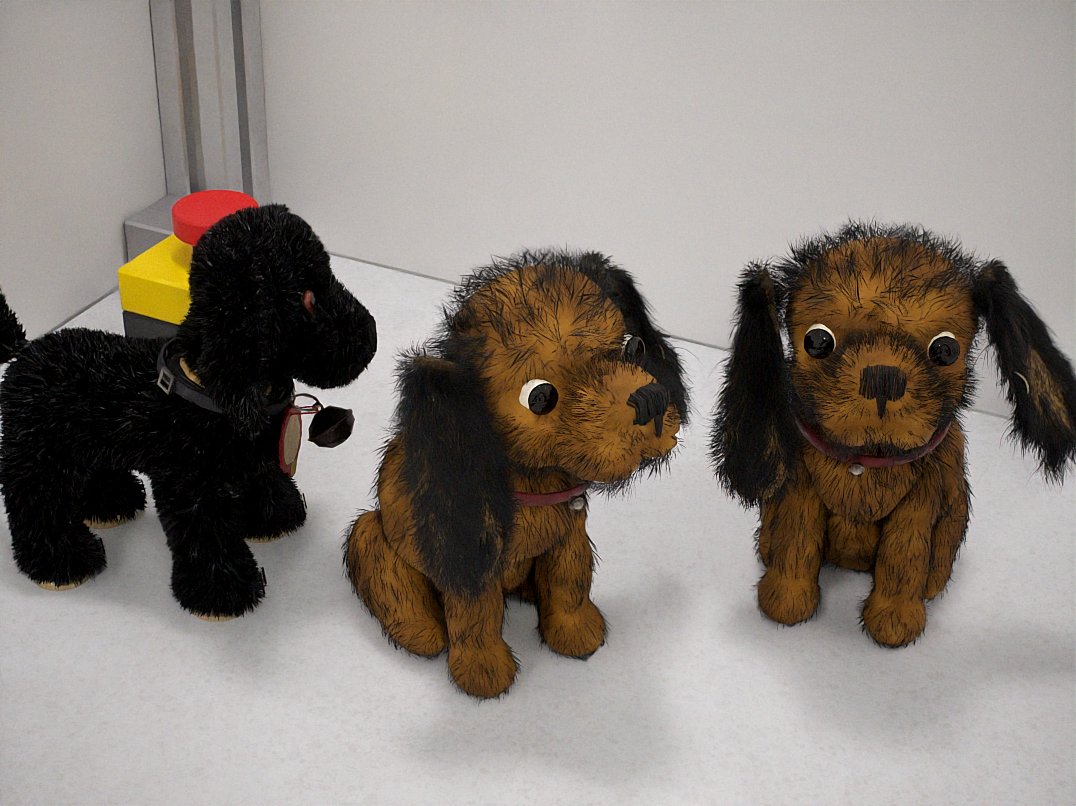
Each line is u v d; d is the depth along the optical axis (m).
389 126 0.875
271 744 0.599
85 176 0.843
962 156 0.751
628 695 0.626
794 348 0.589
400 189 0.890
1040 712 0.623
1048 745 0.608
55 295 0.844
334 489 0.735
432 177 0.878
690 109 0.797
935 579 0.667
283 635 0.650
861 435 0.559
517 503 0.563
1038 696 0.631
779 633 0.659
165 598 0.667
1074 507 0.738
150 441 0.626
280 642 0.646
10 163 0.791
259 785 0.581
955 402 0.572
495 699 0.622
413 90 0.859
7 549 0.692
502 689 0.616
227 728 0.605
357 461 0.754
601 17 0.795
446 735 0.605
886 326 0.567
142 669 0.631
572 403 0.541
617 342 0.558
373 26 0.851
